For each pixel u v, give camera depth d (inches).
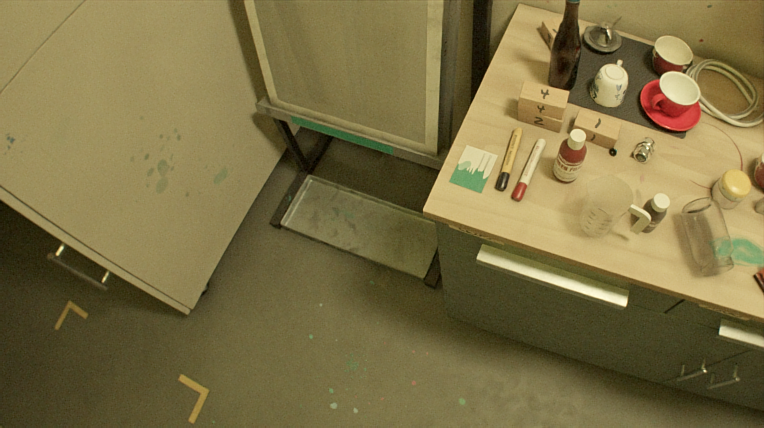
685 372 49.37
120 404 55.29
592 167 35.81
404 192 74.45
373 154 77.80
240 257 67.92
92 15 33.05
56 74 31.38
